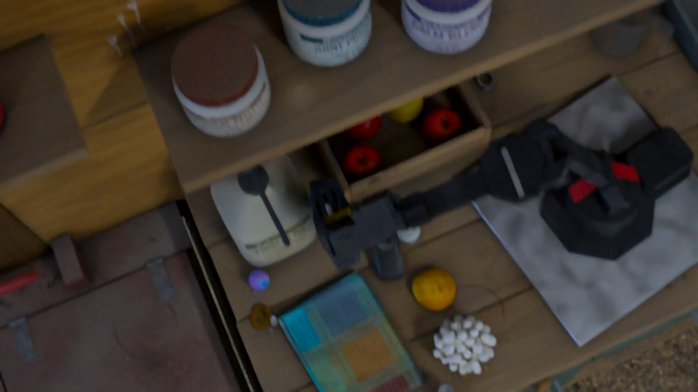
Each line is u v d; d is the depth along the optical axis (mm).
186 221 1984
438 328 1855
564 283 1848
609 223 1794
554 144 1511
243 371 1879
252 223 1718
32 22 1325
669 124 1952
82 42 1421
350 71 1462
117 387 1956
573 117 1946
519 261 1864
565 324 1825
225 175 1444
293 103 1450
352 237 1574
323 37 1376
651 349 2719
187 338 1981
